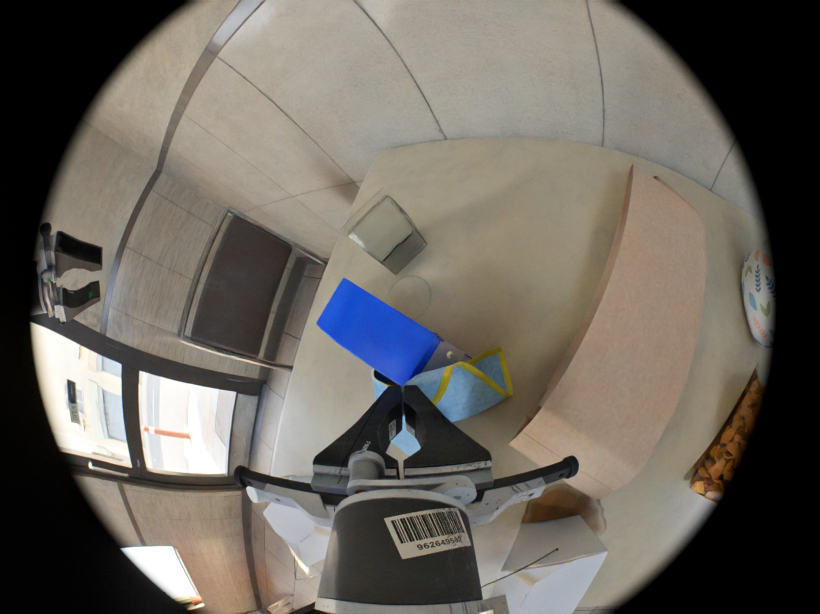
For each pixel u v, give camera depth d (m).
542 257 0.261
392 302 0.333
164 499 0.573
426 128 0.391
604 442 0.119
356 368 0.327
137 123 0.242
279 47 0.203
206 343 0.508
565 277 0.242
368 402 0.304
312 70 0.275
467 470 0.095
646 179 0.144
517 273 0.270
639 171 0.149
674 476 0.080
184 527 0.600
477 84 0.262
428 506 0.065
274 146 0.515
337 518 0.066
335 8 0.133
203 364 1.067
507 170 0.316
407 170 0.405
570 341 0.221
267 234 0.629
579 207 0.252
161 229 0.748
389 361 0.240
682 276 0.111
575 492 0.160
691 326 0.097
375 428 0.129
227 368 1.211
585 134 0.258
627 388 0.124
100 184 0.277
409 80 0.287
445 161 0.374
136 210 0.573
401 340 0.240
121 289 0.576
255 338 0.620
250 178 0.693
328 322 0.258
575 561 0.062
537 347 0.237
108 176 0.311
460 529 0.059
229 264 0.546
